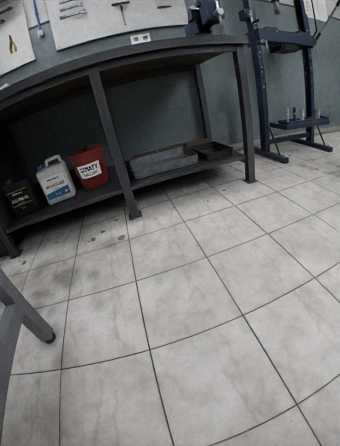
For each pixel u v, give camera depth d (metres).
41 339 0.587
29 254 1.137
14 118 1.287
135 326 0.630
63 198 1.231
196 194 1.336
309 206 0.968
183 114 1.712
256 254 0.788
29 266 1.028
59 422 0.375
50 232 1.324
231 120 1.834
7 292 0.472
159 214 1.215
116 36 1.270
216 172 1.593
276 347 0.471
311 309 0.529
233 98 1.734
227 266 0.772
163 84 1.550
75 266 0.956
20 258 1.119
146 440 0.335
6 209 1.214
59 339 0.617
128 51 0.792
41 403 0.419
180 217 1.140
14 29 0.981
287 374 0.401
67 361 0.542
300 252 0.734
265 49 1.545
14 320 0.455
